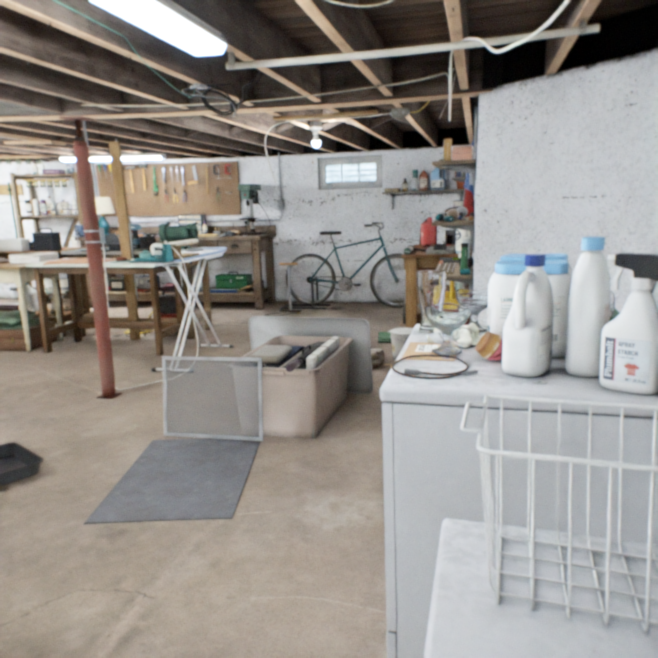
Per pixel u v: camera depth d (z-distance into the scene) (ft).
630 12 9.884
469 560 2.777
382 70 10.640
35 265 18.654
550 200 10.835
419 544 4.578
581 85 10.191
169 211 27.750
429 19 9.491
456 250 16.979
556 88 10.522
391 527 4.607
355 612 6.894
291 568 7.705
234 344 19.622
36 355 19.082
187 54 9.705
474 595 2.547
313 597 7.159
